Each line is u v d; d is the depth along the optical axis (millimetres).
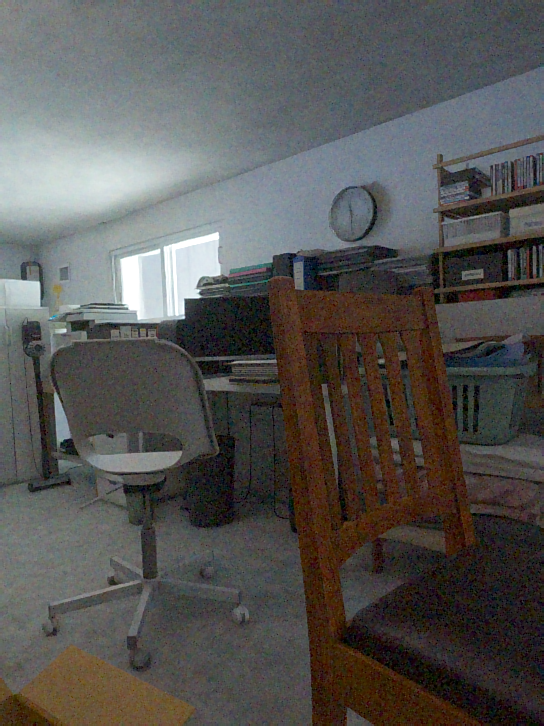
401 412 1017
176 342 2809
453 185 2208
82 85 2257
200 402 1658
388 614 743
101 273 4813
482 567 828
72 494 3274
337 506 847
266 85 2323
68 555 2298
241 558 2191
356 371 955
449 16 1875
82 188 3691
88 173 3383
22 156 3045
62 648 1581
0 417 3515
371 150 2843
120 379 1485
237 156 3187
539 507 1497
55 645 1598
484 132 2438
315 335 879
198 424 1648
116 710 1015
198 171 3432
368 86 2371
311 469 789
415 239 2705
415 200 2691
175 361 1490
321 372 2066
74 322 3746
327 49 2056
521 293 2085
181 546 2349
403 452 1005
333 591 782
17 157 3057
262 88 2349
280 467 2966
